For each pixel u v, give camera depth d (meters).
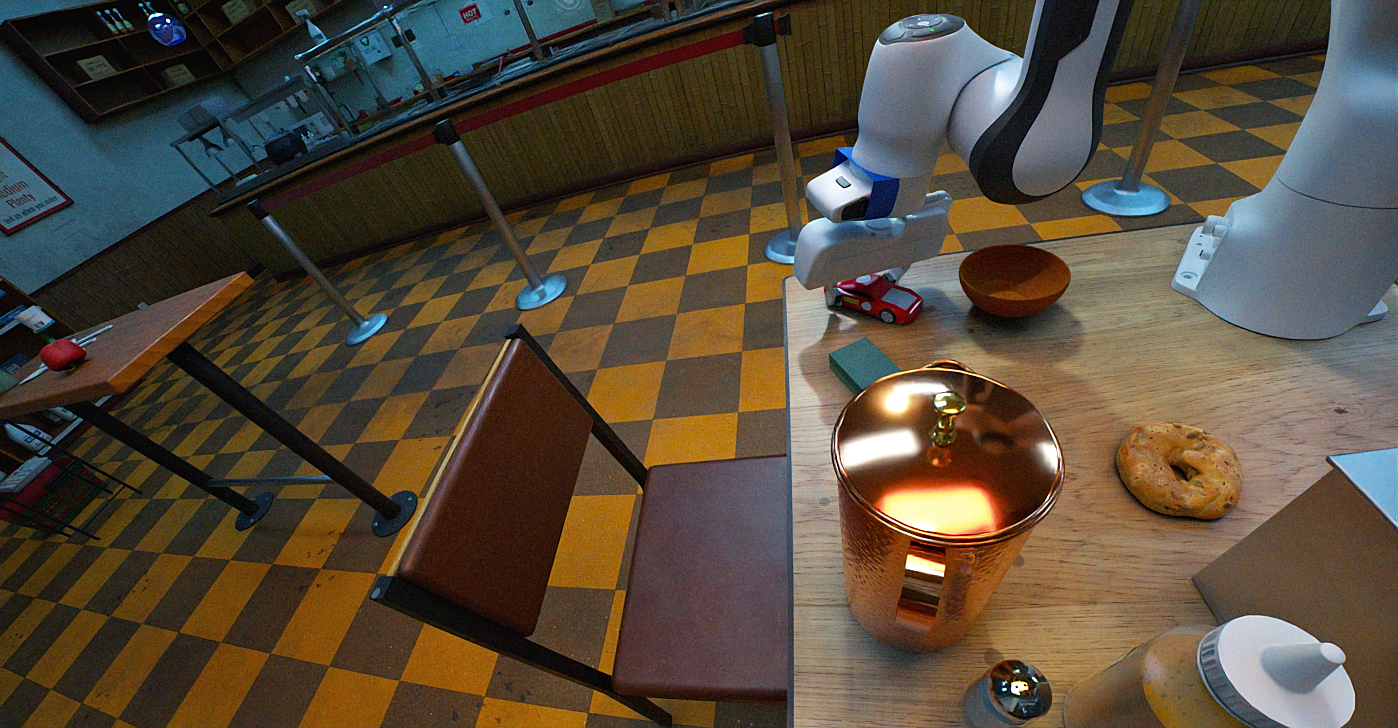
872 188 0.450
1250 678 0.154
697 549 0.756
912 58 0.368
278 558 1.691
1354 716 0.199
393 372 2.439
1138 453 0.357
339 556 1.608
